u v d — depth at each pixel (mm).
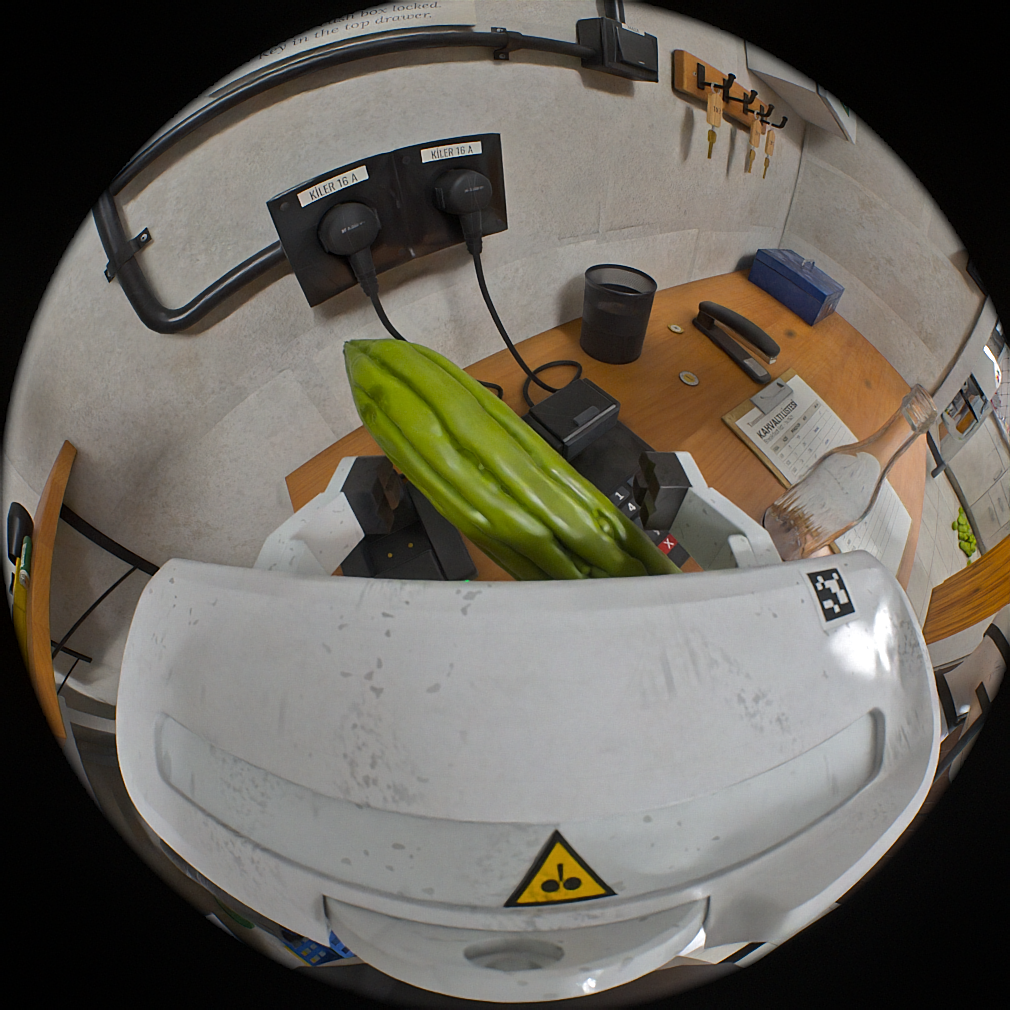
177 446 213
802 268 425
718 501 78
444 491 82
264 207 131
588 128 193
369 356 81
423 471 81
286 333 229
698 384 364
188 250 109
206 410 218
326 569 85
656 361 384
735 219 409
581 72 120
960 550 790
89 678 174
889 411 352
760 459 310
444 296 304
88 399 100
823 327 462
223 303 167
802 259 475
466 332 357
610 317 325
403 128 136
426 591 54
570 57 99
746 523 71
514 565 89
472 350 383
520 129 177
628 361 378
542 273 345
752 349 353
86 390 93
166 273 107
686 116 187
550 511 82
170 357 158
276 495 348
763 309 467
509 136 181
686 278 495
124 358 118
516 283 339
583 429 267
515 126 172
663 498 85
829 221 358
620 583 55
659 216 344
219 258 136
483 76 110
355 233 145
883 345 438
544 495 82
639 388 362
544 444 88
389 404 77
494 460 80
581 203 282
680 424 336
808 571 52
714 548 80
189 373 182
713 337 400
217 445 249
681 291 477
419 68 84
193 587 50
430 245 202
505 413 85
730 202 364
